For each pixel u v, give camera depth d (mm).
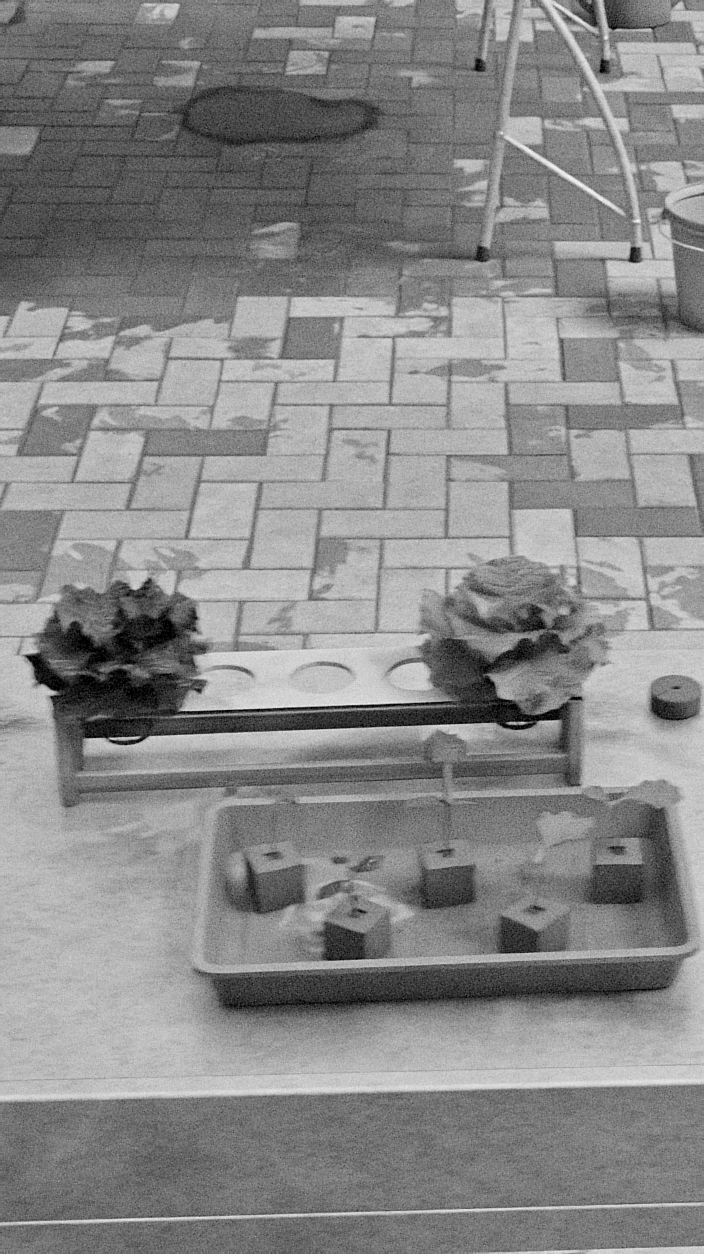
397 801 1912
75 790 1962
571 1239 1608
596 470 4490
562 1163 1574
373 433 4592
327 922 1783
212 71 6469
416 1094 1536
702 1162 1583
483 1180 1576
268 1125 1540
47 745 2045
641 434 4629
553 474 4468
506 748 2065
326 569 4128
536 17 7006
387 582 4094
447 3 7097
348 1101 1535
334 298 5153
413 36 6817
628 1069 1557
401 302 5146
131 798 1981
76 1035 1724
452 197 5704
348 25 6871
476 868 1911
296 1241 1590
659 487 4437
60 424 4577
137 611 1960
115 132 6020
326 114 6188
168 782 1967
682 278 5028
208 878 1813
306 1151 1553
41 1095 1517
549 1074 1550
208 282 5208
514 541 4243
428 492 4390
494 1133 1557
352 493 4374
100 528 4226
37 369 4788
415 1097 1538
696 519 4334
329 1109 1537
